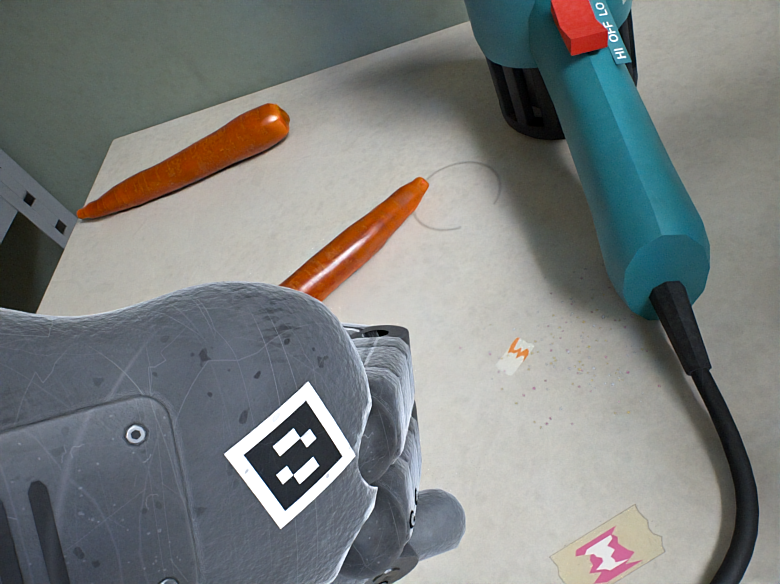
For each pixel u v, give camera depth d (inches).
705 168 11.85
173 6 17.76
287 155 17.12
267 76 19.42
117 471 3.51
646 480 9.16
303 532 4.23
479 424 10.62
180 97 20.17
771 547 8.15
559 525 9.25
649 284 9.67
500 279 12.15
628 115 9.59
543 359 10.86
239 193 16.94
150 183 17.63
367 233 13.21
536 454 9.97
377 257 13.70
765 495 8.50
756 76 12.65
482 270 12.44
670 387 9.79
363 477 4.59
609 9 11.48
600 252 11.66
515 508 9.62
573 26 10.18
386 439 4.63
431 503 6.38
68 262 18.13
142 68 19.38
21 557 3.30
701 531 8.54
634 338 10.46
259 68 19.21
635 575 8.54
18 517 3.27
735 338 9.85
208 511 3.83
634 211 9.04
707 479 8.87
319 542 4.33
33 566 3.34
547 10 10.75
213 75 19.47
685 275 9.58
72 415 3.41
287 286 12.85
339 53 18.70
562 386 10.45
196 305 3.98
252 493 3.96
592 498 9.29
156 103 20.39
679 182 9.34
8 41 18.85
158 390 3.66
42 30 18.51
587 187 10.12
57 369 3.48
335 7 17.58
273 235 15.42
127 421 3.53
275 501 4.04
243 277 14.95
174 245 16.70
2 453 3.23
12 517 3.26
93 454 3.44
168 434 3.63
